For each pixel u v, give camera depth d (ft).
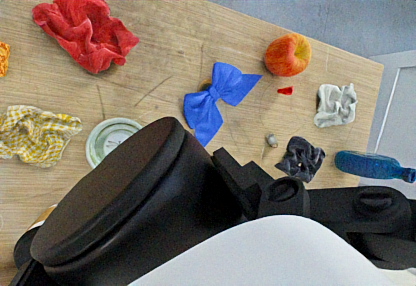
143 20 1.268
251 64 1.536
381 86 5.390
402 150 4.787
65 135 1.192
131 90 1.295
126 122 1.245
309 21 5.071
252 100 1.575
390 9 5.911
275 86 1.625
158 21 1.296
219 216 0.321
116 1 1.209
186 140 0.343
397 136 4.923
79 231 0.248
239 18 1.463
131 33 1.235
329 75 1.786
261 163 1.670
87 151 1.186
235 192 0.251
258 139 1.633
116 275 0.263
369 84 1.957
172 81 1.369
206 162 0.348
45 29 1.097
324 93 1.765
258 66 1.556
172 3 1.309
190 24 1.361
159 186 0.278
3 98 1.096
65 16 1.132
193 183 0.304
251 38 1.511
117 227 0.260
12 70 1.094
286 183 0.239
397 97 5.083
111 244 0.254
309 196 0.227
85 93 1.217
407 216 0.172
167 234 0.273
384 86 5.330
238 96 1.523
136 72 1.292
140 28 1.268
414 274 1.870
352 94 1.863
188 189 0.296
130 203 0.257
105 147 1.259
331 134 1.876
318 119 1.796
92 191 0.332
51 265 0.292
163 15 1.301
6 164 1.135
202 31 1.391
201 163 0.333
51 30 1.118
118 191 0.263
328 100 1.804
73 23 1.143
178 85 1.384
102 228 0.250
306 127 1.773
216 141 1.521
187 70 1.391
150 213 0.265
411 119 4.763
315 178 1.879
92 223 0.247
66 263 0.270
